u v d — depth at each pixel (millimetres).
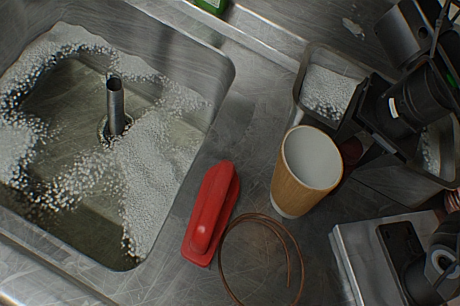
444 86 424
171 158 780
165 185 725
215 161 644
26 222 521
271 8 818
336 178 549
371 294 564
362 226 622
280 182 564
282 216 619
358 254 594
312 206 582
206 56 810
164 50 847
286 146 589
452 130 677
